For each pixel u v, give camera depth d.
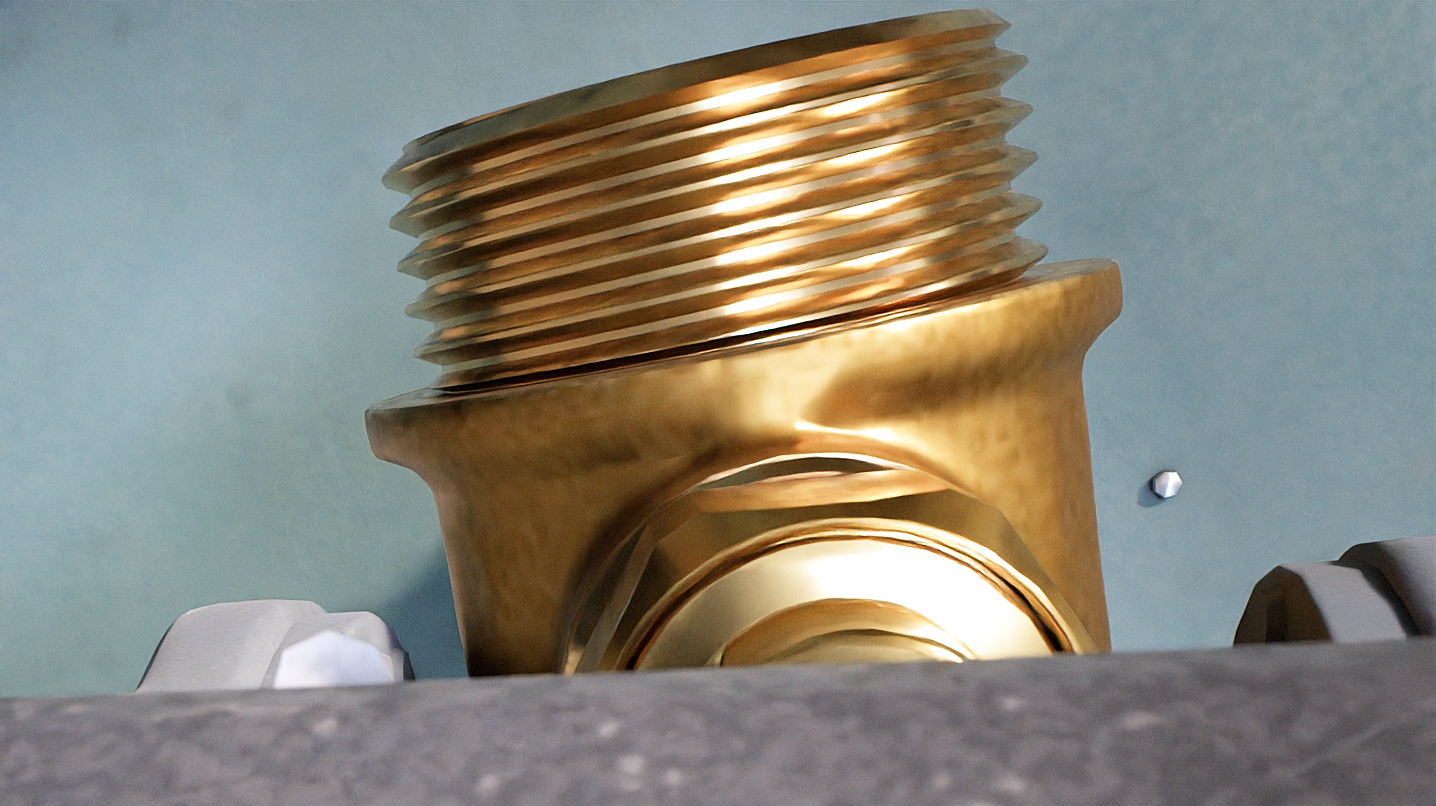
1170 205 0.172
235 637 0.098
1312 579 0.089
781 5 0.172
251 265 0.183
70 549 0.192
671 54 0.174
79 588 0.193
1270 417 0.175
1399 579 0.086
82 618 0.194
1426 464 0.174
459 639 0.189
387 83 0.178
